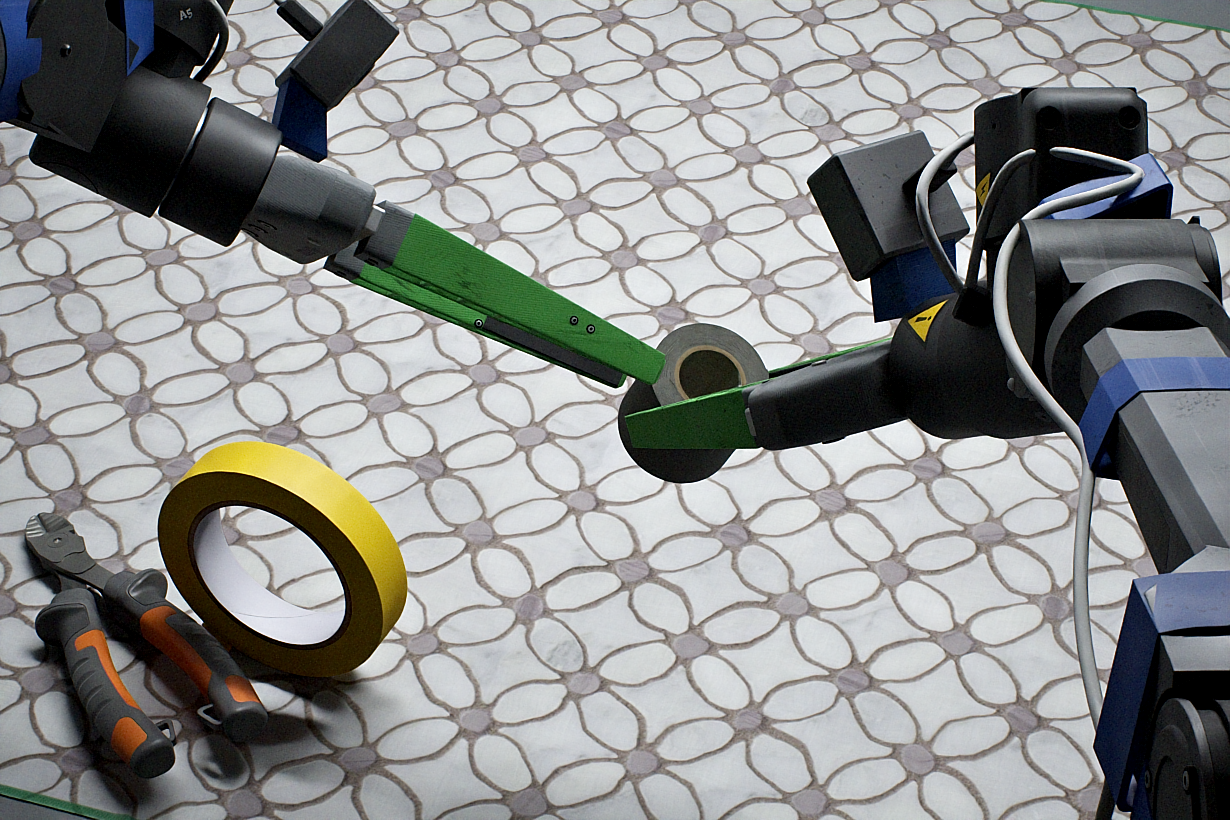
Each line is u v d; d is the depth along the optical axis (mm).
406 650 1311
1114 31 1734
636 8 1742
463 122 1643
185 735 1267
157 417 1435
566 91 1670
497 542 1369
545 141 1630
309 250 1122
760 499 1397
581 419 1441
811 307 1516
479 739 1269
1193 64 1707
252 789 1244
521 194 1589
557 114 1651
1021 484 1410
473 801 1241
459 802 1240
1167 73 1699
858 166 1010
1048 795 1251
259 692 1289
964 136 976
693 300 1519
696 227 1569
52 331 1486
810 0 1753
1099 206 908
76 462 1406
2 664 1299
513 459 1416
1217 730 632
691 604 1339
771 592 1347
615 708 1286
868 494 1402
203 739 1266
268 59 1689
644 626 1327
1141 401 783
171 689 1289
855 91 1677
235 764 1255
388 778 1250
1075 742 1276
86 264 1531
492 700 1288
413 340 1487
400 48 1701
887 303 1020
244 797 1240
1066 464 1423
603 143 1630
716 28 1726
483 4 1741
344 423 1434
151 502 1386
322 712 1280
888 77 1689
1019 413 958
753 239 1562
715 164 1616
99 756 1256
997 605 1343
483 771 1255
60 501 1384
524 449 1422
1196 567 684
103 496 1388
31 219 1561
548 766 1258
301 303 1509
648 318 1506
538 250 1550
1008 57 1709
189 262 1534
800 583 1352
